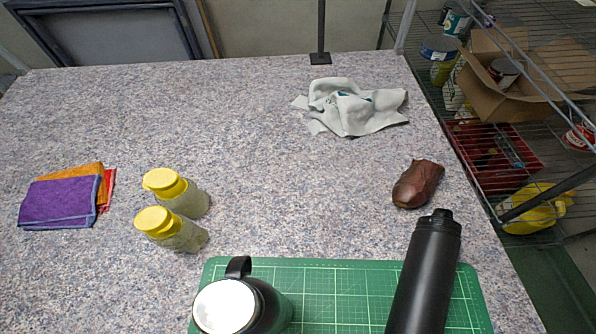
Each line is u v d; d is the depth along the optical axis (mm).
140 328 473
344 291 499
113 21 1209
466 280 505
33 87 852
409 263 466
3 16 1419
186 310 488
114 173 657
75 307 494
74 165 676
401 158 669
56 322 481
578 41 1057
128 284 515
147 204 611
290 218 585
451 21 1306
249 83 843
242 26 1562
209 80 855
